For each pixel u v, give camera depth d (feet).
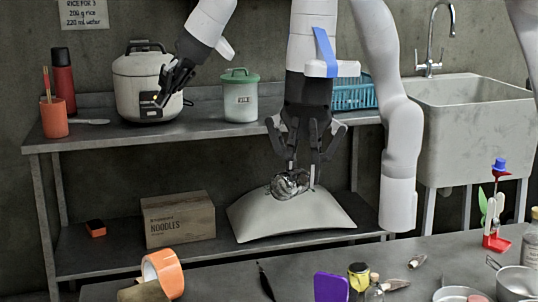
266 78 8.476
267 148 8.817
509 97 8.332
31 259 8.378
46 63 7.634
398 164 4.577
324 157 2.724
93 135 6.590
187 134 6.666
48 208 8.219
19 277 8.411
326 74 2.453
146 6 7.744
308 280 4.048
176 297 3.774
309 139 2.734
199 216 7.571
